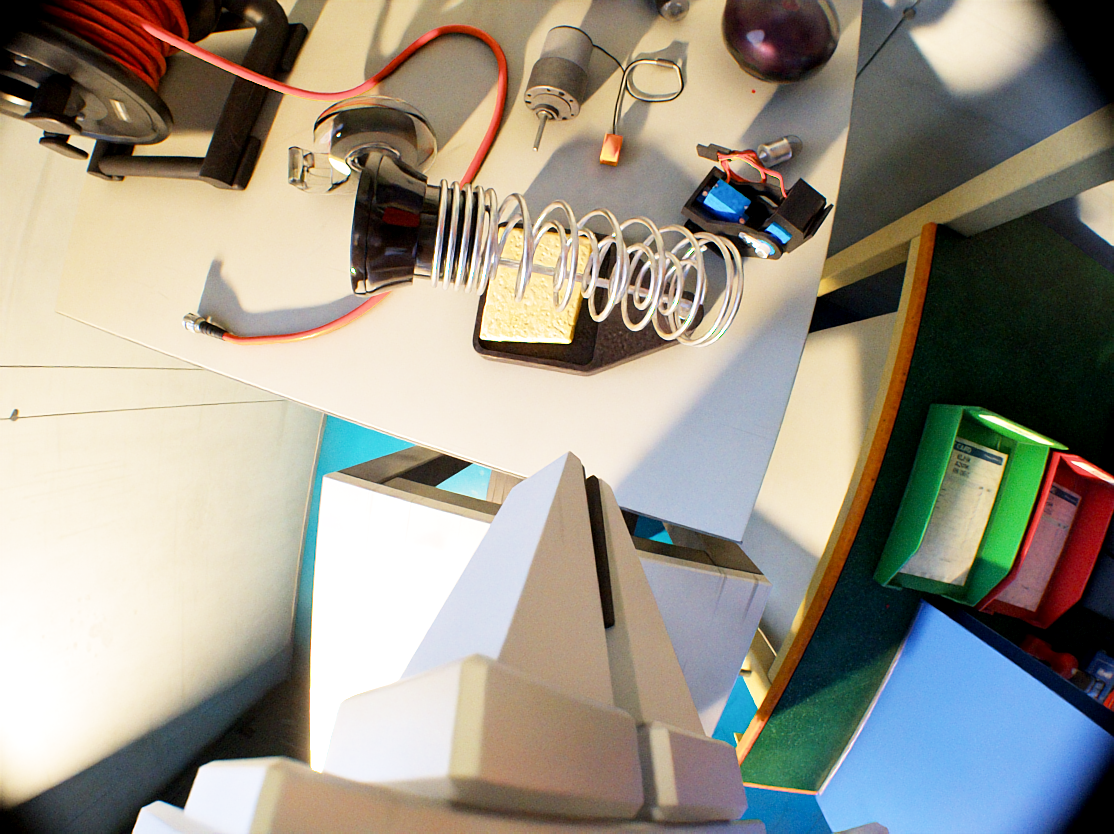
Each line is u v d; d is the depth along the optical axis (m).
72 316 0.330
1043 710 0.193
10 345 0.353
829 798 0.376
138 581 0.639
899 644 0.375
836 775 0.384
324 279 0.289
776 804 1.126
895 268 0.670
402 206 0.121
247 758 0.886
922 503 0.333
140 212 0.308
